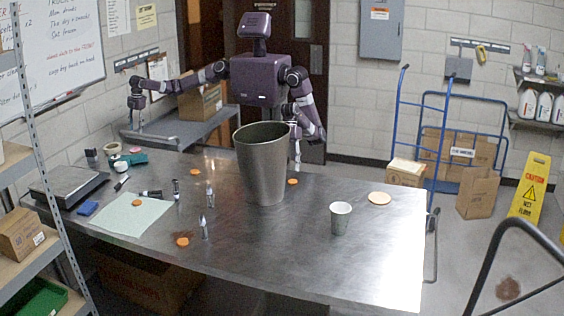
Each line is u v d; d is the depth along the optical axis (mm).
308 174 1852
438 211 2779
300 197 1666
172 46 2770
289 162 2481
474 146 3078
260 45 1994
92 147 1995
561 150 3062
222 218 1529
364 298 1122
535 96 2918
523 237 2679
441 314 2090
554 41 2716
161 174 1870
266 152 1477
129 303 1906
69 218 1505
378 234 1413
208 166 1943
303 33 3545
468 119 3322
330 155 3970
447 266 2481
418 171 2492
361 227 1458
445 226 2907
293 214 1550
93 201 1620
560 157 3092
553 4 2589
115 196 1679
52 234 1426
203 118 2595
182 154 2077
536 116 2914
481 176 3015
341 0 3293
